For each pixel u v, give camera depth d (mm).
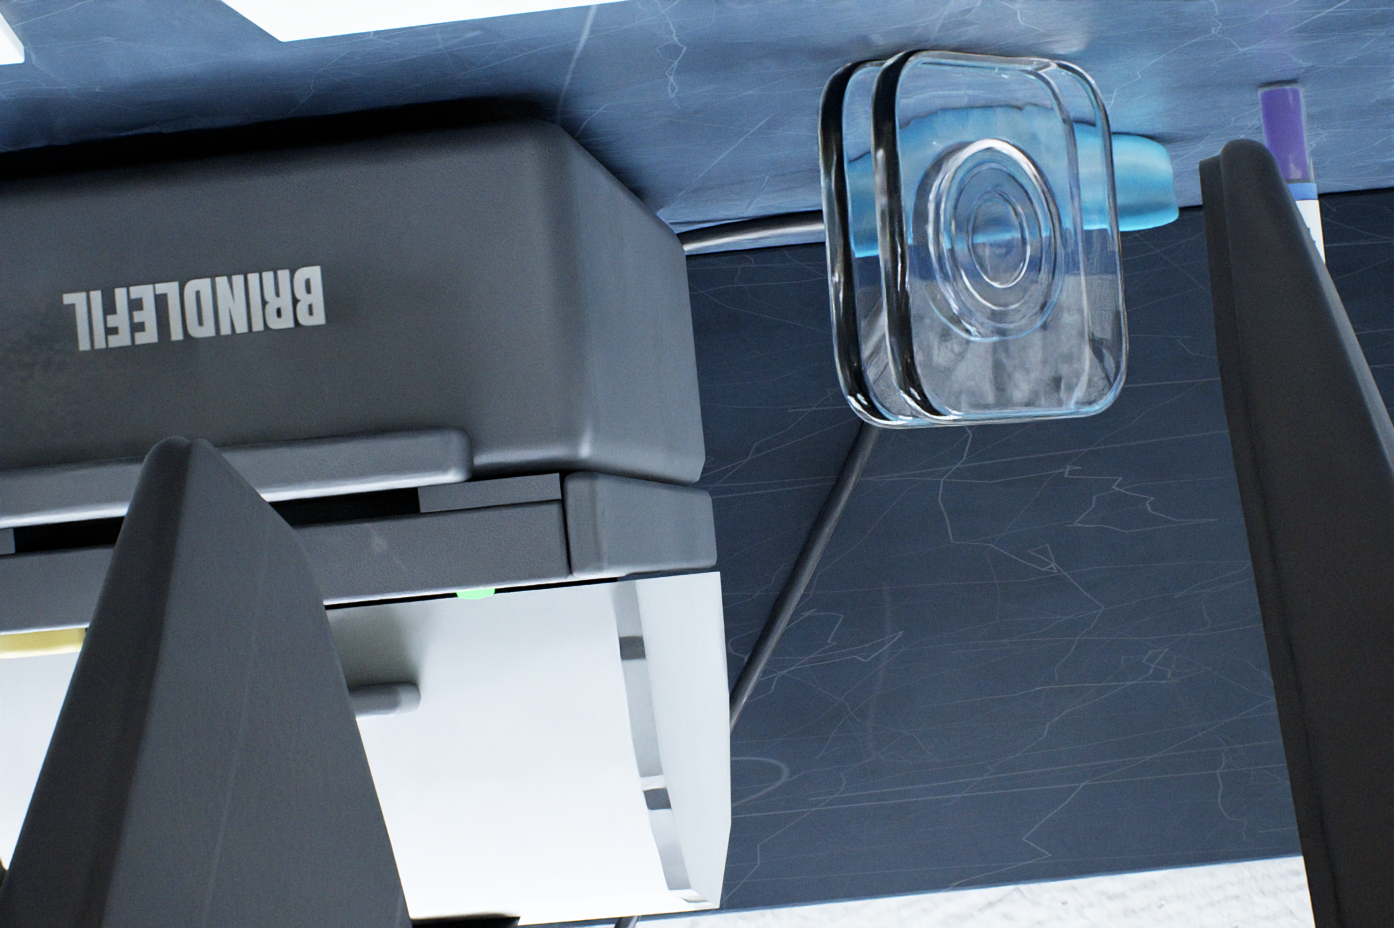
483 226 454
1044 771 714
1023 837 713
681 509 559
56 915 143
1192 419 717
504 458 454
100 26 378
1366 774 117
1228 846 713
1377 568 122
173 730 151
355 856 164
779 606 709
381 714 471
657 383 541
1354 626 121
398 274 455
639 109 490
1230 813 713
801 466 718
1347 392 128
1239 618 715
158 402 459
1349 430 126
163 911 147
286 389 457
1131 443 717
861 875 714
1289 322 131
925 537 717
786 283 719
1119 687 715
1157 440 717
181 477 157
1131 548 716
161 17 377
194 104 443
